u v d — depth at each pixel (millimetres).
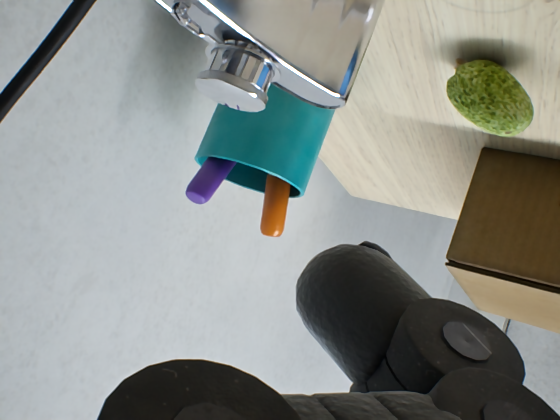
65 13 255
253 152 447
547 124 475
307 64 250
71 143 435
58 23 256
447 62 433
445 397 90
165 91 508
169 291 584
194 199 451
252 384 78
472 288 601
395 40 427
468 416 89
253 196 677
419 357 118
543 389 1689
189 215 581
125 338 544
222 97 248
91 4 255
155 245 548
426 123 545
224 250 652
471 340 126
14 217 409
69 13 254
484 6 359
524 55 395
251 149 447
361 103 548
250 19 232
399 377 122
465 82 402
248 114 454
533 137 505
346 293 133
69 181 442
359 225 998
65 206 445
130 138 486
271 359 830
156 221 540
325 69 255
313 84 257
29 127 401
